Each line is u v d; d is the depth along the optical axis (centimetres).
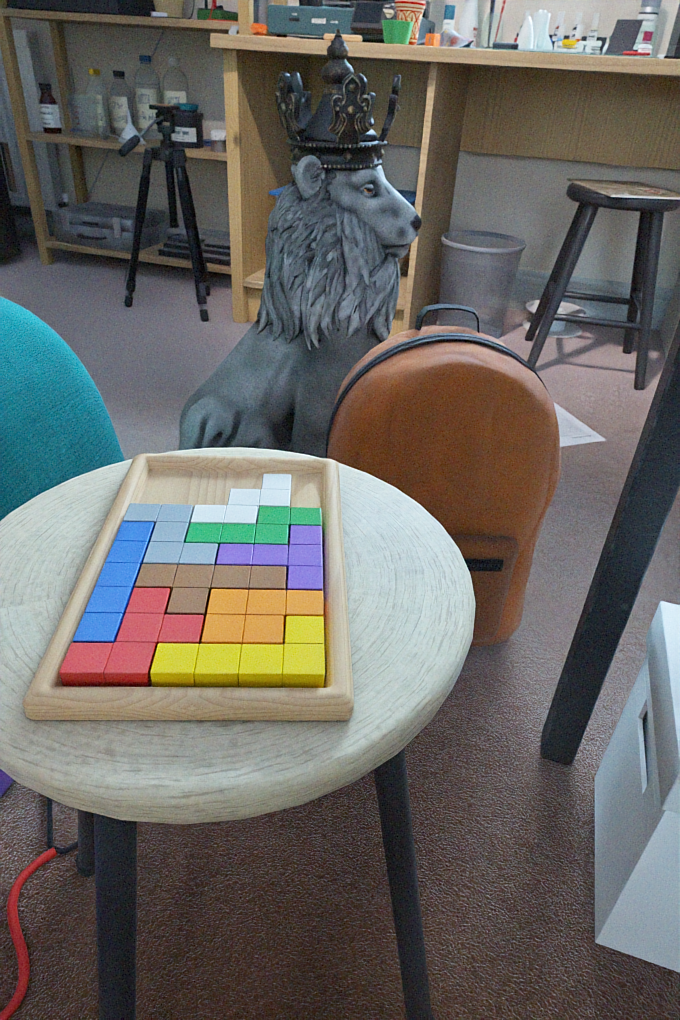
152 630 32.4
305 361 112.8
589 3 197.2
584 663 73.9
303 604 34.5
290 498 43.9
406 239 106.2
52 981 61.1
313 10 176.3
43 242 256.1
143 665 30.5
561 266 199.4
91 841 65.2
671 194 170.2
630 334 207.8
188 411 124.9
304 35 180.4
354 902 68.2
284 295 108.5
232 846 72.3
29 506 43.5
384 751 30.3
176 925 65.5
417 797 78.3
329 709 30.0
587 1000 62.1
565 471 146.2
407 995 54.8
